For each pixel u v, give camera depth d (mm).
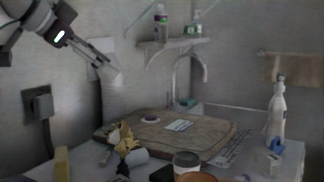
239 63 1995
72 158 949
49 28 410
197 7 2051
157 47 1457
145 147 948
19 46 951
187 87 2152
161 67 1776
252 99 2003
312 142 1888
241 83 2015
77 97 1195
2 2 376
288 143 1076
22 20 401
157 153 930
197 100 2188
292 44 1828
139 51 1549
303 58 1736
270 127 1026
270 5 1842
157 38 1523
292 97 1887
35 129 1039
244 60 1976
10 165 974
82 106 1226
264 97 1965
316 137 1872
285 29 1830
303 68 1744
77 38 471
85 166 898
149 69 1657
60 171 787
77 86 1188
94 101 1287
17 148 988
